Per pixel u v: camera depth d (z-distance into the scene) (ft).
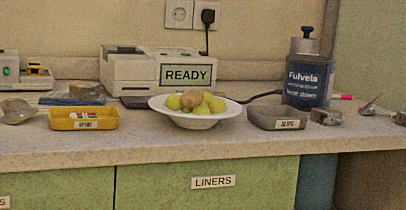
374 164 4.291
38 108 3.428
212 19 4.742
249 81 4.971
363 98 4.724
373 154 4.300
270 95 4.403
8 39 4.265
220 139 3.054
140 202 2.982
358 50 4.785
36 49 4.362
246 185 3.217
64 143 2.777
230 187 3.178
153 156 2.866
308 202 4.563
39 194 2.756
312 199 4.549
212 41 4.916
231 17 4.924
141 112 3.526
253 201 3.266
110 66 3.864
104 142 2.841
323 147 3.275
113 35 4.562
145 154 2.845
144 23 4.635
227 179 3.146
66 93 3.670
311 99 3.884
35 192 2.745
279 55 5.218
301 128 3.395
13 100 3.382
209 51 4.931
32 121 3.132
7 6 4.201
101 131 3.034
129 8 4.553
